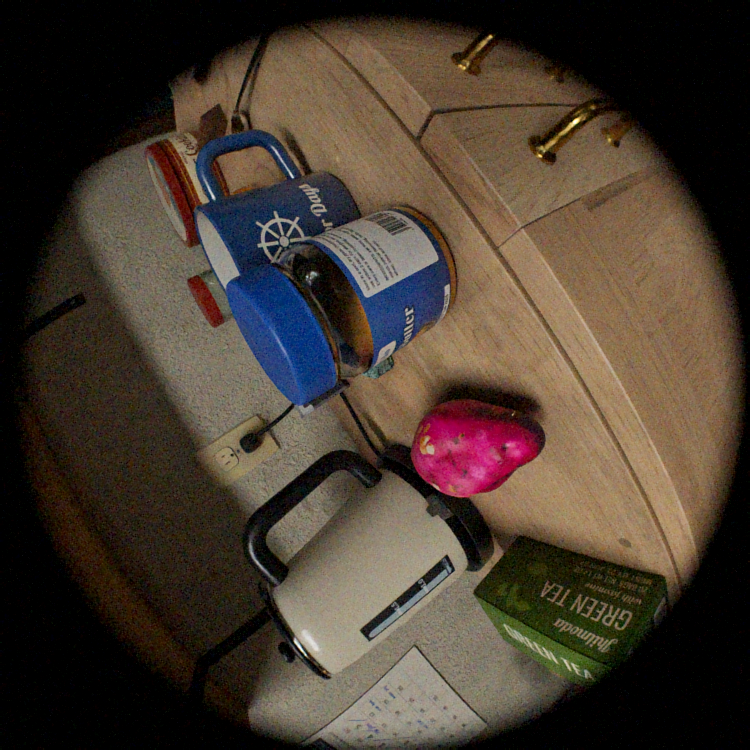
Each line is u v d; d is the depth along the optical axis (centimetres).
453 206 16.2
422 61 15.1
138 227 51.2
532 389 18.7
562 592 20.9
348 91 16.7
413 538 31.1
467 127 14.7
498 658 56.7
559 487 21.2
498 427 17.2
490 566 38.0
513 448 16.6
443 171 15.6
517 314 16.8
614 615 17.1
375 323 15.3
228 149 19.0
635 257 18.9
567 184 16.9
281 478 51.1
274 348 14.3
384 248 15.5
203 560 44.4
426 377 26.8
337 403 50.5
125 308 48.0
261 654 43.8
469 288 18.4
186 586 42.7
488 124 15.5
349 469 35.4
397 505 33.0
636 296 16.8
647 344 16.1
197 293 39.8
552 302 15.0
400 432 37.3
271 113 23.2
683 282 20.6
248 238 18.0
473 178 14.6
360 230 15.9
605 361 14.4
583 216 16.6
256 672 42.9
